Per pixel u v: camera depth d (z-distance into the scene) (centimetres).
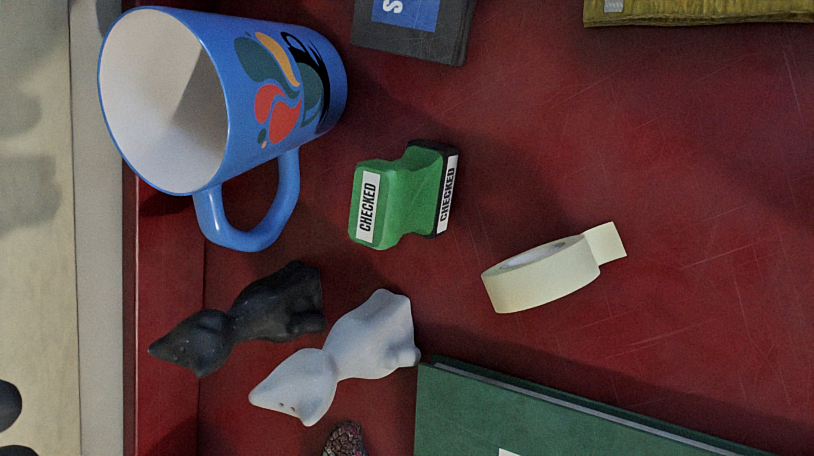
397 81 34.4
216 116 35.2
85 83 35.1
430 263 35.7
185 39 31.8
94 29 34.8
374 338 33.3
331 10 35.7
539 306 32.9
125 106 31.0
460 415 34.3
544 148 31.0
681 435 30.2
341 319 34.0
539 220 31.9
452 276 35.2
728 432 29.4
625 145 29.1
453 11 30.1
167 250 41.8
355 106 36.1
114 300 40.9
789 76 25.3
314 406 28.4
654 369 30.5
